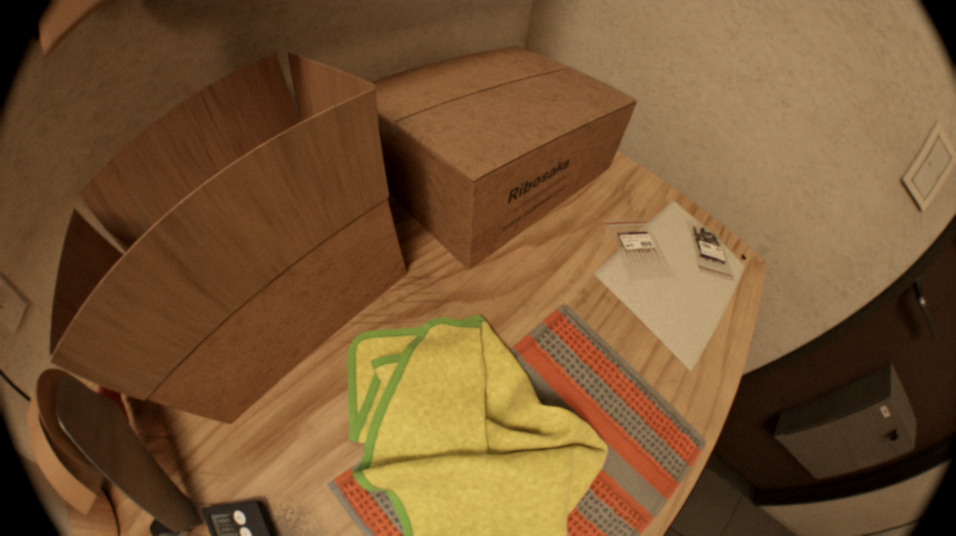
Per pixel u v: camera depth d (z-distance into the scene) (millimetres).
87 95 70
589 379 226
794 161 274
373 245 212
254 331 158
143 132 123
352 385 211
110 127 112
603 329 254
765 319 435
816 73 179
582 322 255
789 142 267
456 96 259
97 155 110
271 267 145
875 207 180
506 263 288
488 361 222
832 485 357
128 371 78
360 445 187
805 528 444
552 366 231
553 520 142
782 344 419
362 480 153
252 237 123
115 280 62
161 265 83
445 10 330
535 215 307
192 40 140
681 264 302
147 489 83
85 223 93
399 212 316
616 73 415
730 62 272
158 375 100
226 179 93
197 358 125
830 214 256
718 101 322
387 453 179
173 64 139
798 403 470
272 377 195
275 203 123
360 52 295
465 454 173
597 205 344
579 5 371
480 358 215
